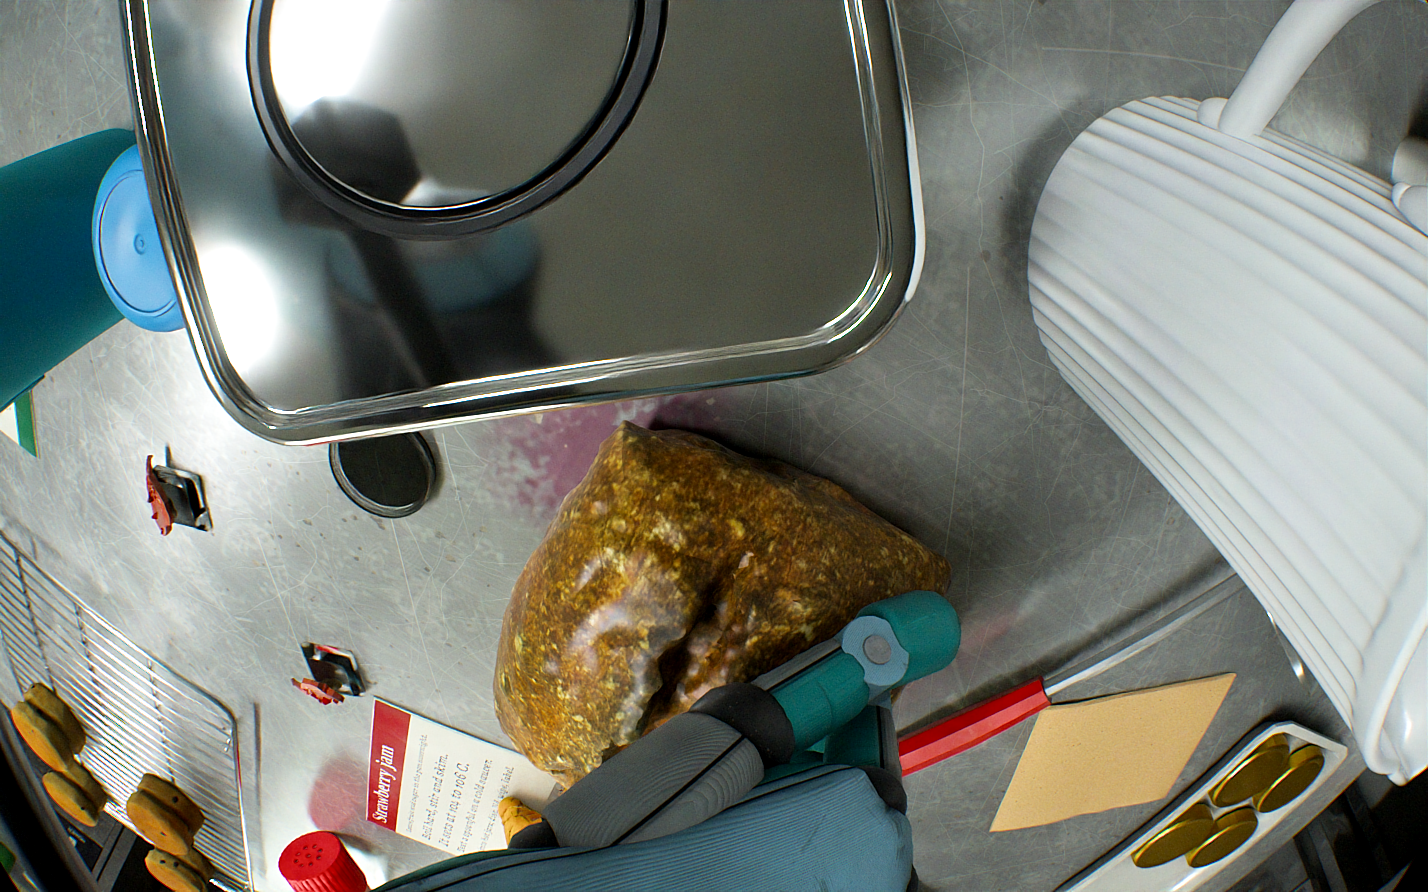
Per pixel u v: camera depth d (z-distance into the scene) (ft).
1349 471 0.275
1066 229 0.626
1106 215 0.564
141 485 0.981
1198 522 0.490
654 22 0.250
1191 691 1.059
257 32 0.248
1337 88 0.609
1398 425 0.242
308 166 0.280
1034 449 0.869
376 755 1.221
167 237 0.284
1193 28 0.619
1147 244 0.498
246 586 1.055
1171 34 0.627
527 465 0.913
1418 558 0.211
